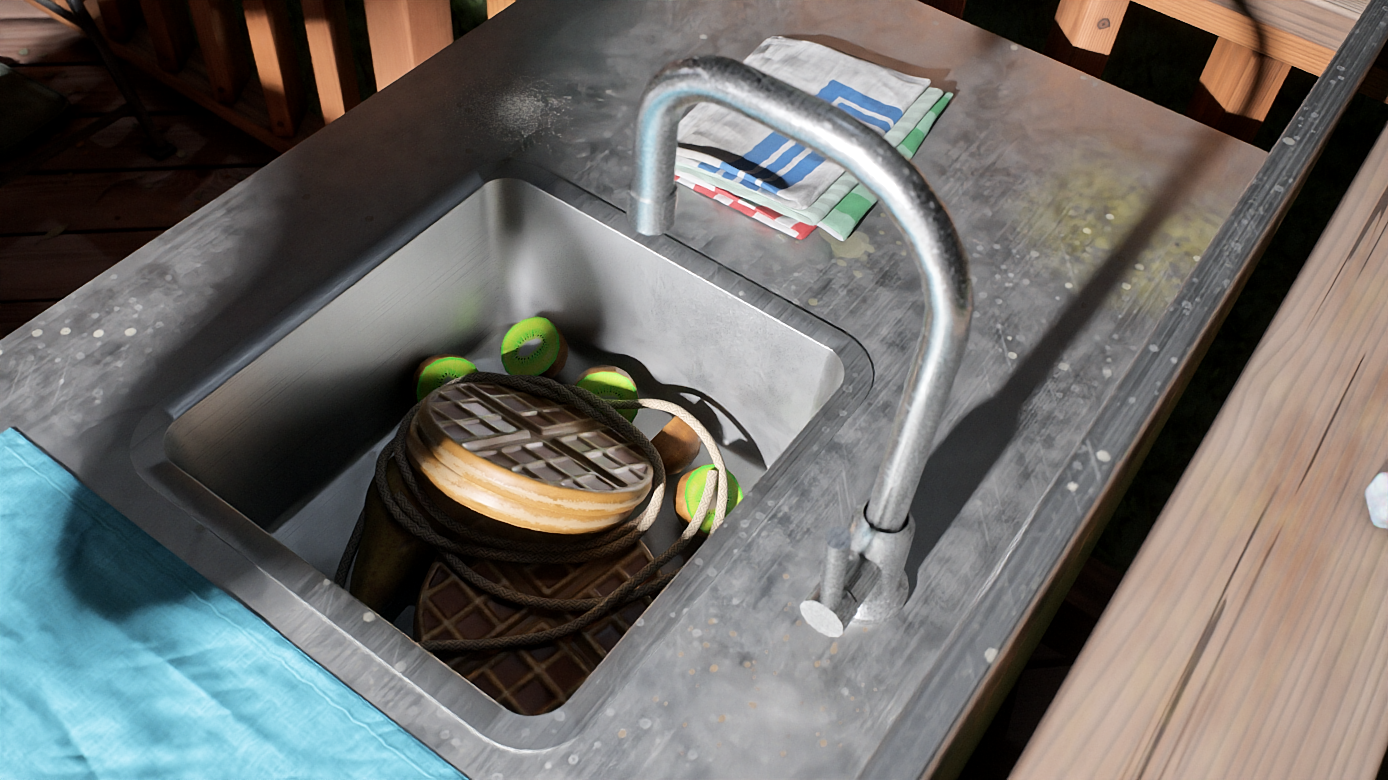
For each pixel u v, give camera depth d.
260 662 0.708
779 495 0.804
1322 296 0.796
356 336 0.930
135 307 0.874
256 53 2.097
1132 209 1.006
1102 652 0.623
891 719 0.711
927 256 0.552
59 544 0.748
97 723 0.679
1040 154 1.043
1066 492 0.591
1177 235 0.989
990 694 0.745
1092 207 1.004
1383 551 0.672
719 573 0.766
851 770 0.690
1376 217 0.848
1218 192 1.026
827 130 0.544
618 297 0.998
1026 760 0.585
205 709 0.689
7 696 0.686
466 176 0.979
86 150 2.301
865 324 0.906
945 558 0.783
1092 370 0.891
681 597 0.752
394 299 0.947
